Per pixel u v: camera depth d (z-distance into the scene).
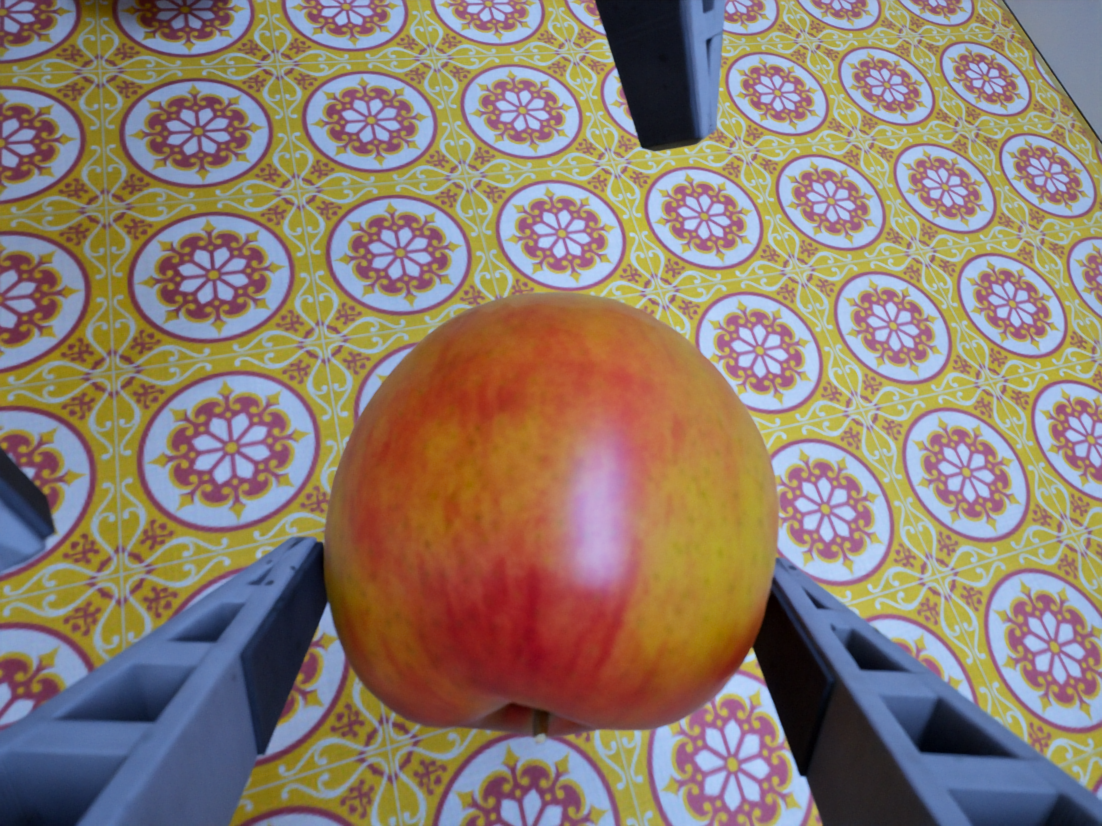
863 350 0.254
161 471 0.192
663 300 0.247
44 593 0.175
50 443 0.189
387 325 0.223
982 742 0.066
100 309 0.207
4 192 0.216
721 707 0.194
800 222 0.274
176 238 0.221
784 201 0.277
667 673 0.068
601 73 0.287
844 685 0.071
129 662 0.069
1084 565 0.235
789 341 0.250
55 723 0.060
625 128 0.277
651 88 0.101
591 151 0.269
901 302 0.267
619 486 0.068
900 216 0.286
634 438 0.070
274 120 0.247
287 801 0.167
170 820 0.059
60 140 0.228
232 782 0.072
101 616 0.175
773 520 0.081
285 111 0.249
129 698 0.069
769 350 0.247
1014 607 0.224
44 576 0.176
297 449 0.201
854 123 0.304
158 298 0.212
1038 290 0.284
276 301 0.219
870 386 0.248
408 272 0.232
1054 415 0.259
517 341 0.079
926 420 0.247
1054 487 0.245
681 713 0.073
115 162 0.228
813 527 0.222
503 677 0.068
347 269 0.228
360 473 0.081
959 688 0.209
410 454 0.076
